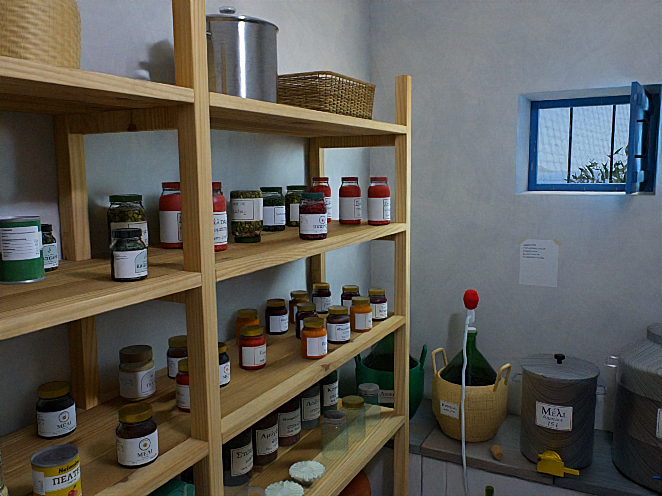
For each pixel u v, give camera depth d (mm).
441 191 2517
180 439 1122
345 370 2537
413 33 2491
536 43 2267
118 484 963
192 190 1055
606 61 2162
